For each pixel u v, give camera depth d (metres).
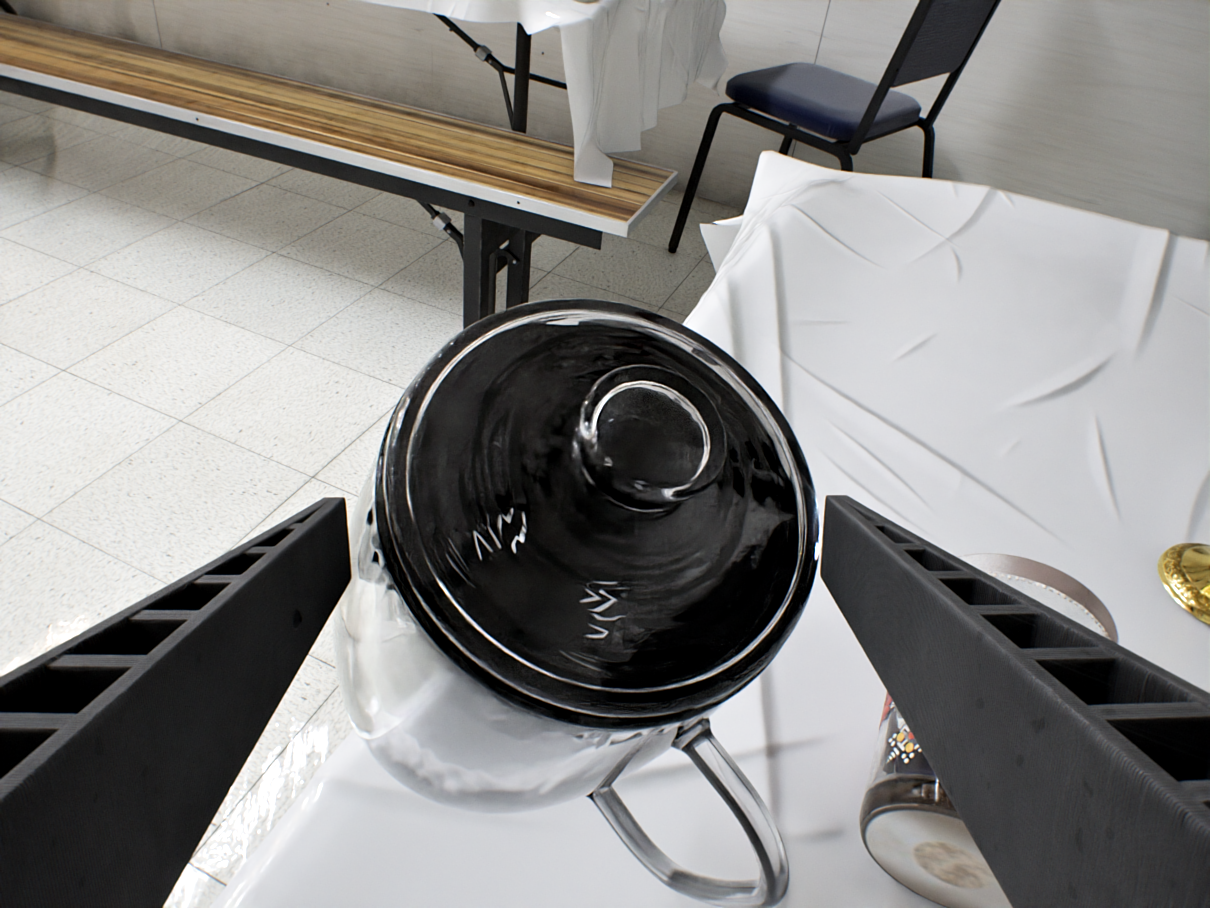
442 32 2.711
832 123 1.894
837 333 0.602
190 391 1.660
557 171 1.564
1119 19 1.975
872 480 0.483
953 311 0.652
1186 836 0.058
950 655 0.098
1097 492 0.497
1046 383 0.585
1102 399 0.578
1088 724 0.071
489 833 0.300
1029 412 0.555
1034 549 0.453
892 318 0.632
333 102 1.726
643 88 1.690
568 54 1.366
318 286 2.012
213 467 1.503
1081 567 0.446
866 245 0.720
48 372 1.659
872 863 0.311
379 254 2.162
